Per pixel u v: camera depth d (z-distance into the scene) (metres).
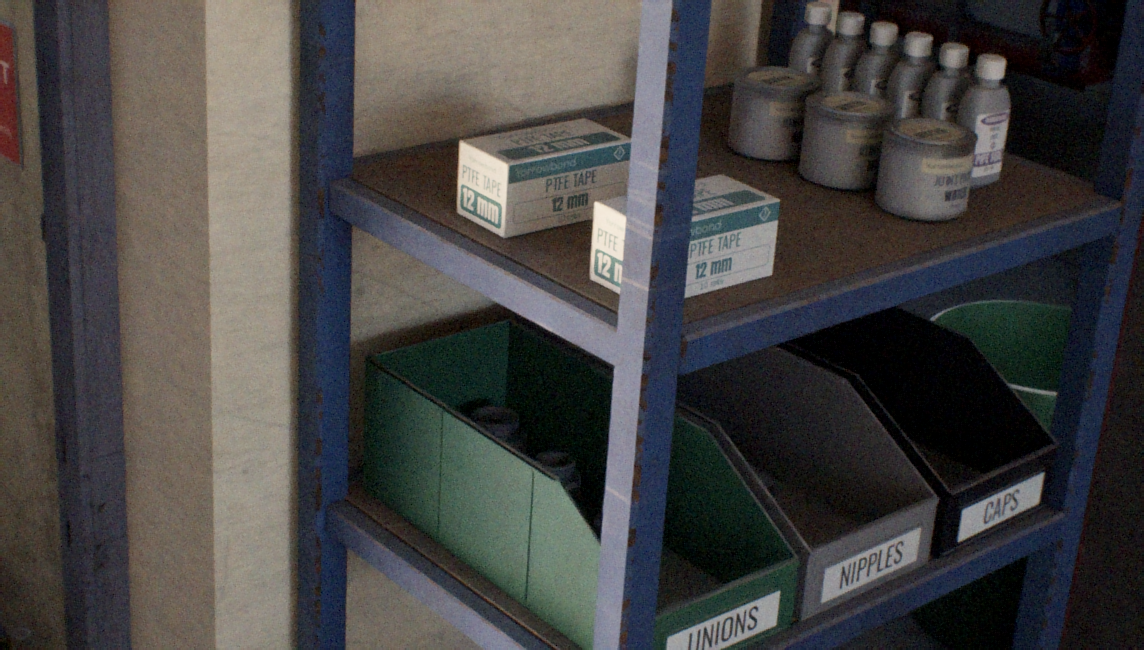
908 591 1.593
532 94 1.727
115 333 1.712
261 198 1.569
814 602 1.532
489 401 1.748
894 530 1.574
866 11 5.800
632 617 1.357
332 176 1.546
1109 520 3.013
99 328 1.699
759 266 1.392
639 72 1.215
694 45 1.198
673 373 1.295
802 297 1.370
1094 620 3.080
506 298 1.391
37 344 2.674
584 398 1.666
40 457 2.755
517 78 1.709
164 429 1.689
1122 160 1.601
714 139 1.703
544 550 1.486
